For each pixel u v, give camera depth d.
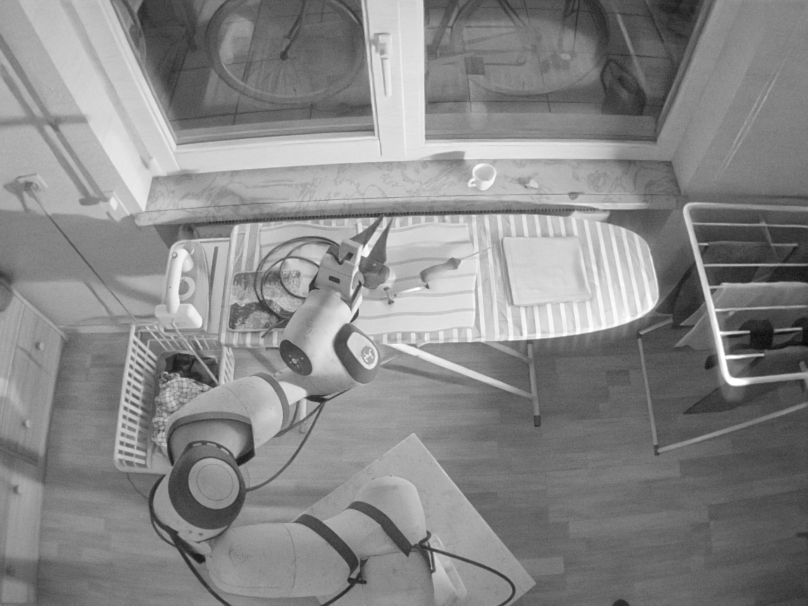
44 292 2.155
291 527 0.825
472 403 2.326
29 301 2.220
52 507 2.147
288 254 1.597
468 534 1.253
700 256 1.553
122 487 2.193
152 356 2.348
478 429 2.282
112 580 2.028
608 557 2.053
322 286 1.066
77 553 2.068
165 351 2.389
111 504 2.161
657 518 2.106
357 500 0.930
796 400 2.276
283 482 2.207
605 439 2.248
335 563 0.814
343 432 2.288
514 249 1.593
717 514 2.096
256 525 0.810
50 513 2.135
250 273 1.578
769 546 2.021
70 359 2.432
